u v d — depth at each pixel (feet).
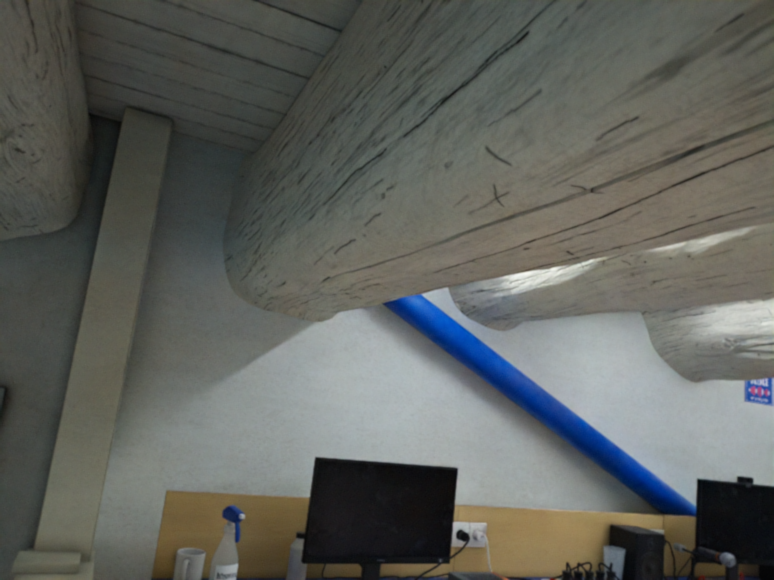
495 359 8.136
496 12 2.374
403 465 6.418
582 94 1.909
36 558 5.531
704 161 1.996
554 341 9.190
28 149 4.518
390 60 3.356
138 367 6.781
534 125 2.140
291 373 7.481
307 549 5.884
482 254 3.377
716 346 9.122
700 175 2.118
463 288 8.263
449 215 2.937
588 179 2.227
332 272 4.682
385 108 3.271
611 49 1.760
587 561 8.085
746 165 1.996
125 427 6.655
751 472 10.603
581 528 8.109
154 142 6.647
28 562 5.393
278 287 5.799
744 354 8.888
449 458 8.230
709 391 10.418
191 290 7.113
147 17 4.958
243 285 6.858
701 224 2.556
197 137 7.244
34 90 3.804
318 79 4.842
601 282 6.046
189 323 7.060
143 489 6.655
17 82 3.564
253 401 7.253
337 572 6.699
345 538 6.057
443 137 2.660
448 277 4.178
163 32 5.125
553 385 9.085
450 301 8.529
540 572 7.767
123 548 6.508
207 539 6.194
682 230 2.650
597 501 9.163
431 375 8.268
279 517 6.513
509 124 2.252
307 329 7.631
